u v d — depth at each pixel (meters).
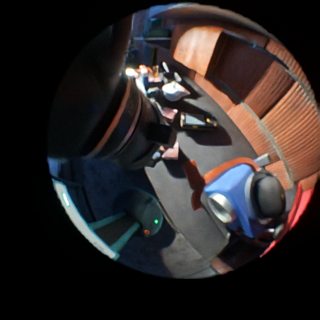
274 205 0.092
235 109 0.404
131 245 0.562
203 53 0.296
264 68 0.196
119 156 0.050
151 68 0.581
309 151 0.131
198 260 0.569
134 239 0.626
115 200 0.650
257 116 0.318
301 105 0.131
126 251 0.476
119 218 0.458
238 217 0.138
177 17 0.239
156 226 0.625
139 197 0.727
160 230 0.768
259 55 0.179
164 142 0.067
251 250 0.396
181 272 0.396
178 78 0.472
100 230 0.205
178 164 0.291
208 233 0.199
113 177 0.940
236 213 0.140
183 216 0.219
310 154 0.126
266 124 0.292
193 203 0.100
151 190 0.985
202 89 0.523
